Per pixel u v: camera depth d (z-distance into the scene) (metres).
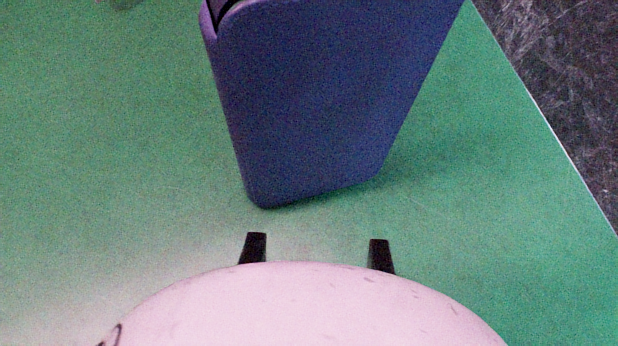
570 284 0.225
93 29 0.285
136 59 0.275
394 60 0.137
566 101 0.250
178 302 0.057
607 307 0.221
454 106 0.271
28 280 0.213
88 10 0.292
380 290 0.057
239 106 0.135
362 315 0.051
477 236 0.234
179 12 0.294
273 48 0.114
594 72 0.225
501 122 0.267
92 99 0.261
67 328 0.205
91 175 0.239
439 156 0.255
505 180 0.250
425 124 0.264
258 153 0.169
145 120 0.256
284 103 0.141
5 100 0.258
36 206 0.230
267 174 0.191
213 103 0.264
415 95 0.165
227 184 0.241
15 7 0.290
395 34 0.125
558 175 0.253
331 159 0.198
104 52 0.277
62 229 0.225
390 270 0.083
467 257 0.229
